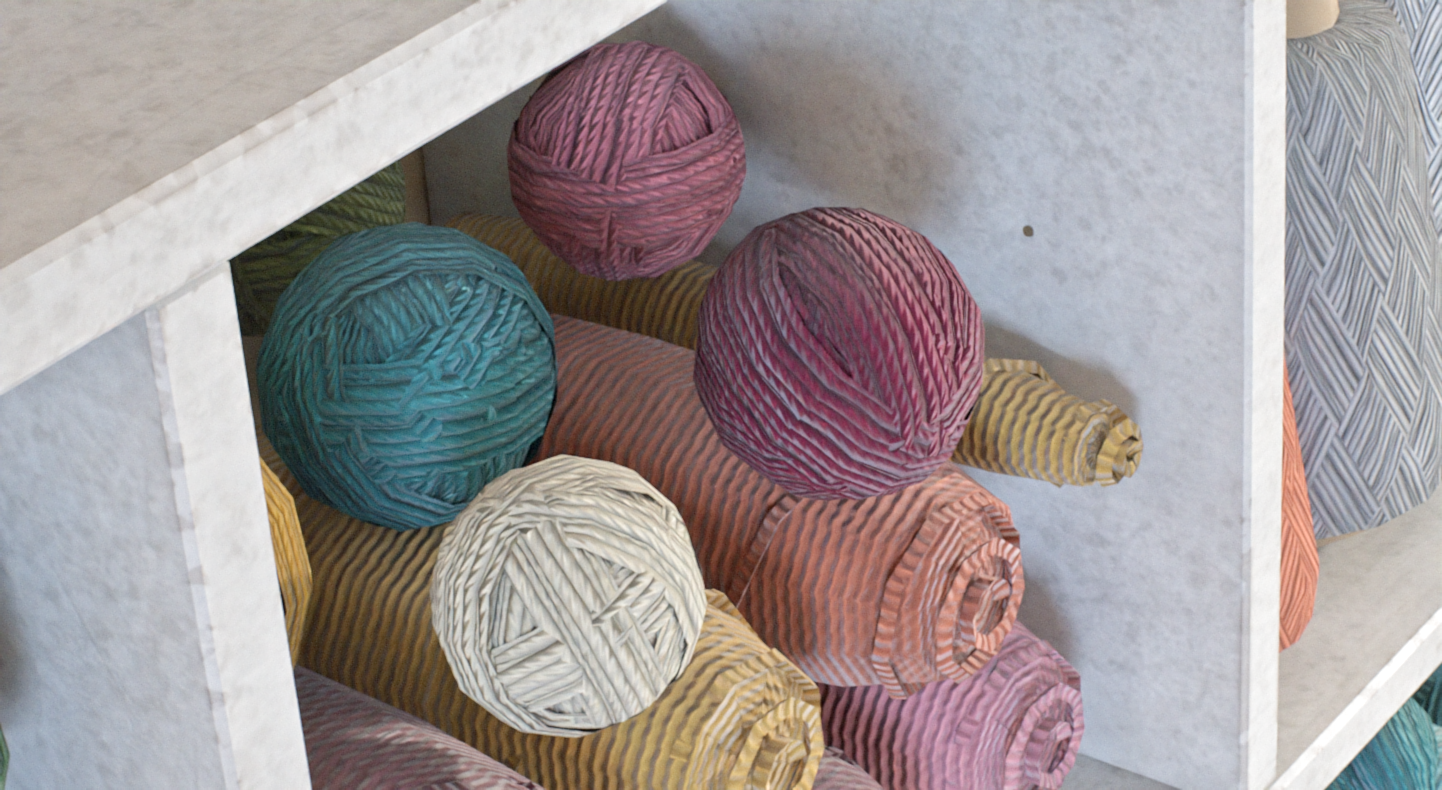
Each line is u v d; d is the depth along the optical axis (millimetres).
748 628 758
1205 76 784
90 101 527
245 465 532
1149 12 786
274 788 557
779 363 725
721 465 792
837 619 780
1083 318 837
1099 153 812
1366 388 943
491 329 733
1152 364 830
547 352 746
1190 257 809
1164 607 861
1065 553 874
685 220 832
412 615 750
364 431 727
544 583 659
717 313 738
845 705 843
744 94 874
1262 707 867
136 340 512
